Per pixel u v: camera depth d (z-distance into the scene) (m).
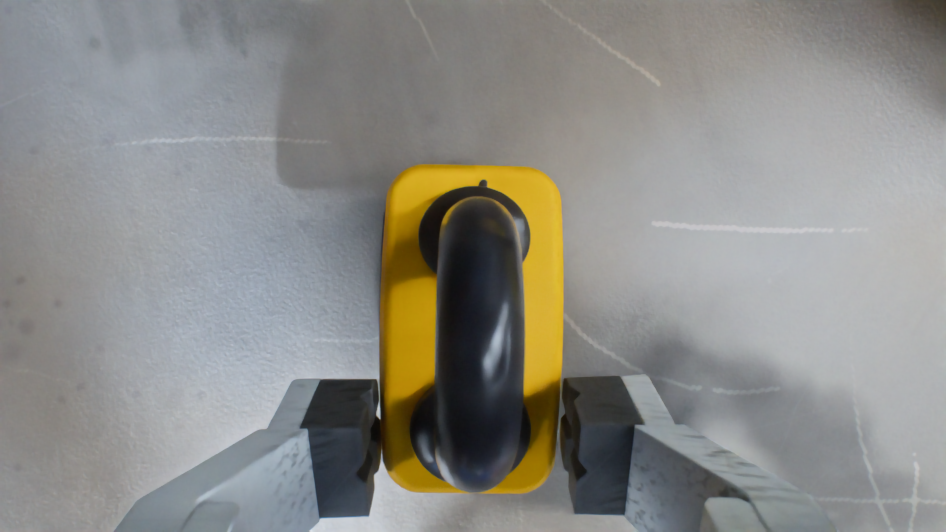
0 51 0.166
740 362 0.173
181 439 0.170
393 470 0.104
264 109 0.168
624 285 0.171
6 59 0.166
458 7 0.168
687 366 0.172
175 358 0.169
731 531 0.068
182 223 0.168
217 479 0.078
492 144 0.169
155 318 0.169
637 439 0.089
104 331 0.168
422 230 0.099
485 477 0.075
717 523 0.069
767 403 0.173
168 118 0.167
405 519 0.172
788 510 0.071
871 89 0.172
